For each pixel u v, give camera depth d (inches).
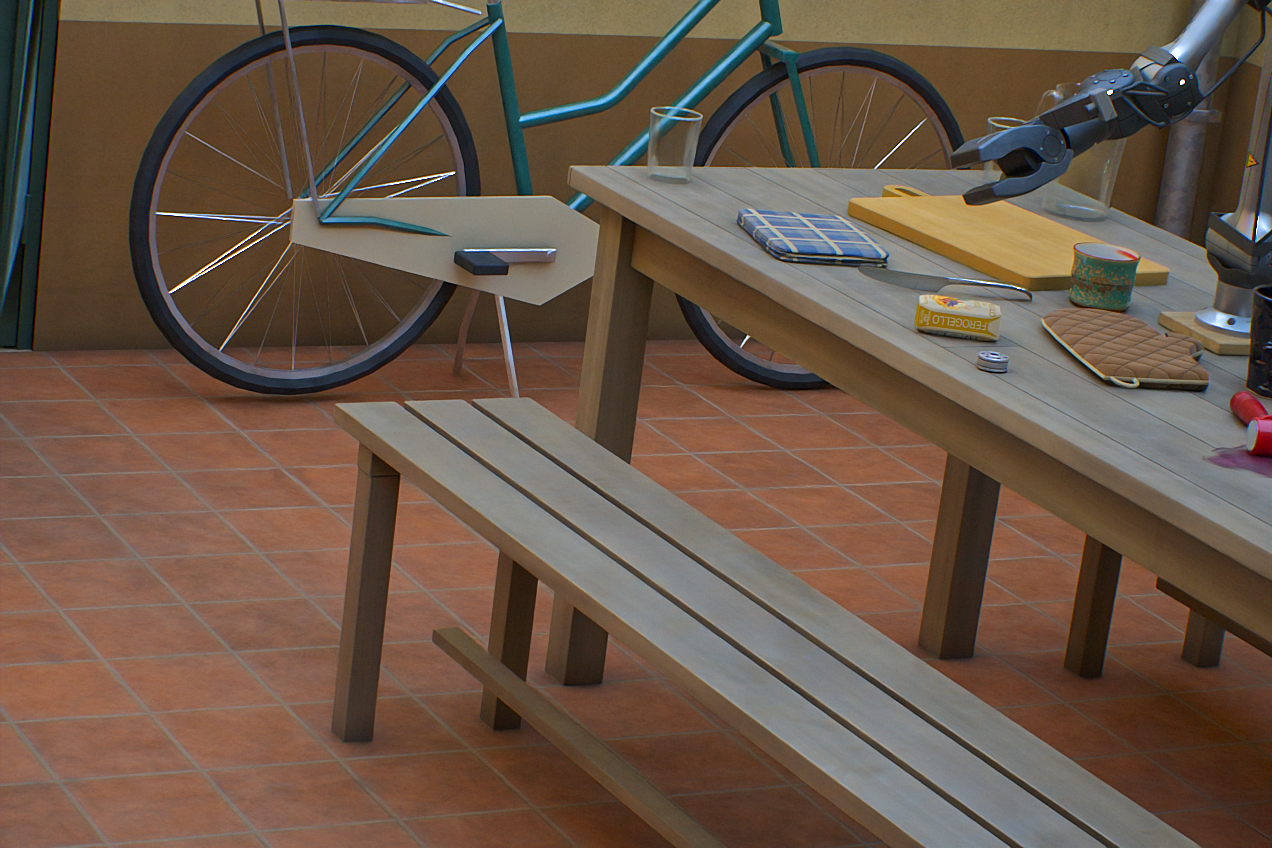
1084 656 206.31
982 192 156.78
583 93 260.32
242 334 253.19
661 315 269.71
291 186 251.33
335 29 233.84
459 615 203.59
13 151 240.79
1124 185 287.10
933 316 161.76
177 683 187.35
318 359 252.96
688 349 268.73
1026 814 137.20
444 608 204.44
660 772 183.77
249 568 206.91
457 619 202.88
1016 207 188.76
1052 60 279.69
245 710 184.84
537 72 257.92
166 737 179.76
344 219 236.39
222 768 176.73
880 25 270.91
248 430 233.86
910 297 168.98
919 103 258.29
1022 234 182.36
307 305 254.96
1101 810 138.58
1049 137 157.66
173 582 202.83
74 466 221.56
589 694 193.69
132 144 244.42
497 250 242.45
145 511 214.69
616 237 187.34
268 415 237.80
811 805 181.91
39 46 239.62
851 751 141.55
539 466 174.33
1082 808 138.54
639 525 167.06
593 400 190.24
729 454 242.56
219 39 245.05
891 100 273.55
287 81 248.57
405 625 200.78
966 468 203.34
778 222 178.02
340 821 172.13
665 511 169.72
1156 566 146.17
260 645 194.60
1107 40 281.70
